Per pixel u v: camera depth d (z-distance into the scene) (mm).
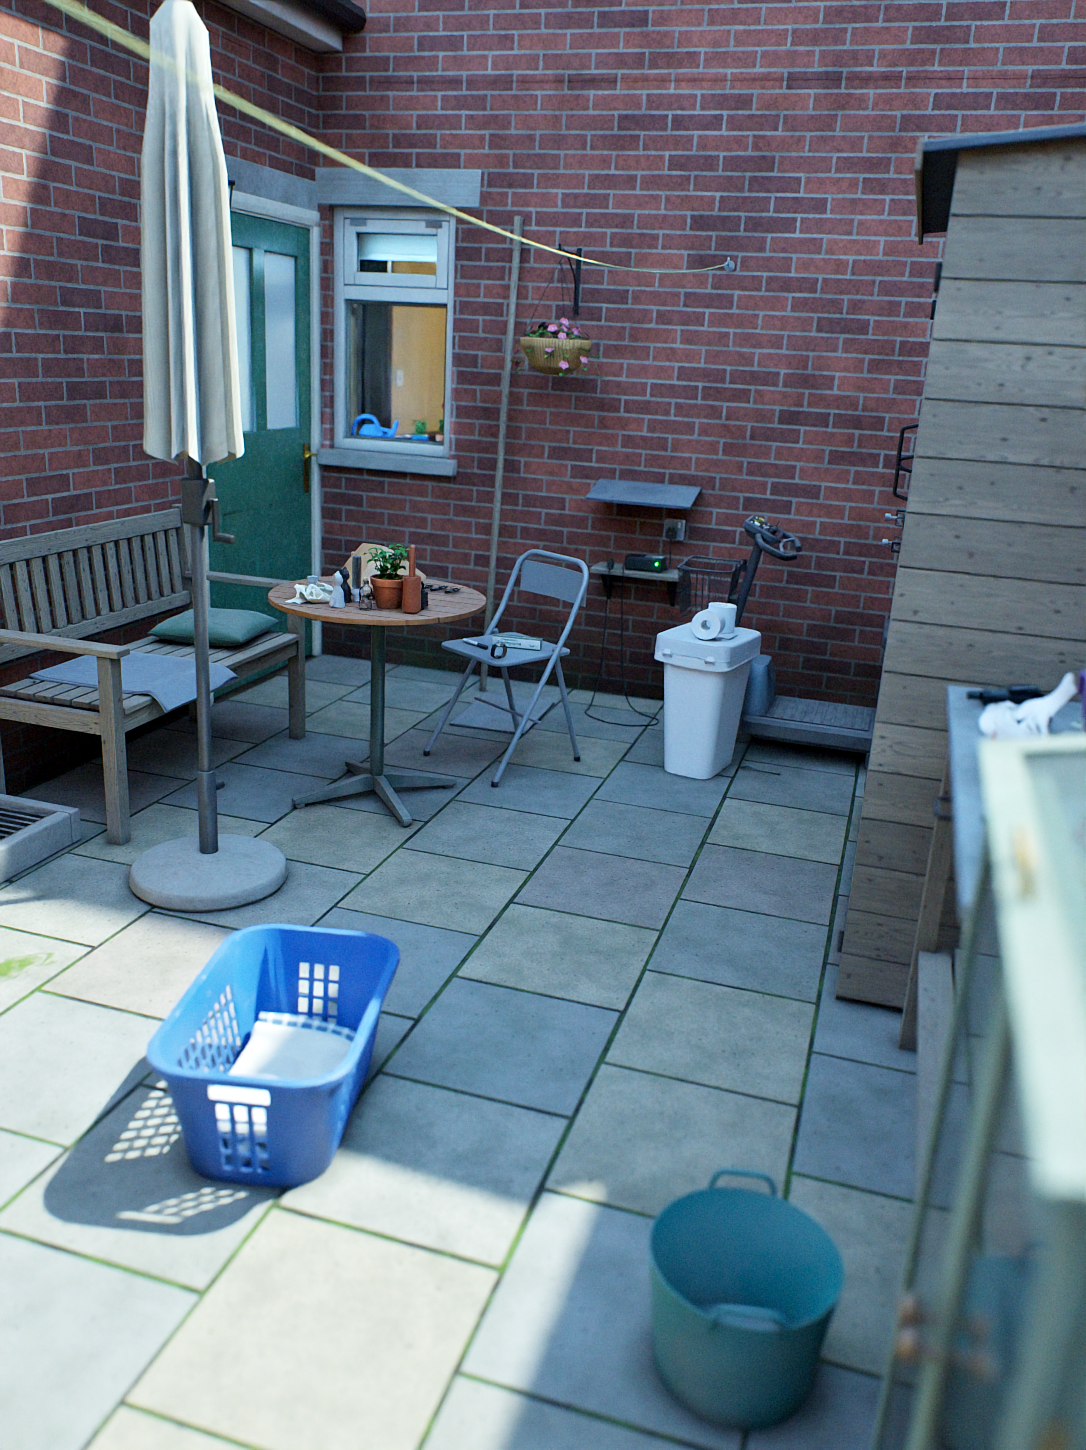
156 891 3237
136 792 4042
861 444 4890
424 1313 1945
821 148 4630
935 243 4603
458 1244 2098
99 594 4120
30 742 3996
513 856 3705
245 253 4846
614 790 4310
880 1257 2123
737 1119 2486
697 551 5219
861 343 4783
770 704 4854
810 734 4648
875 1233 2181
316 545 5732
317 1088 2085
